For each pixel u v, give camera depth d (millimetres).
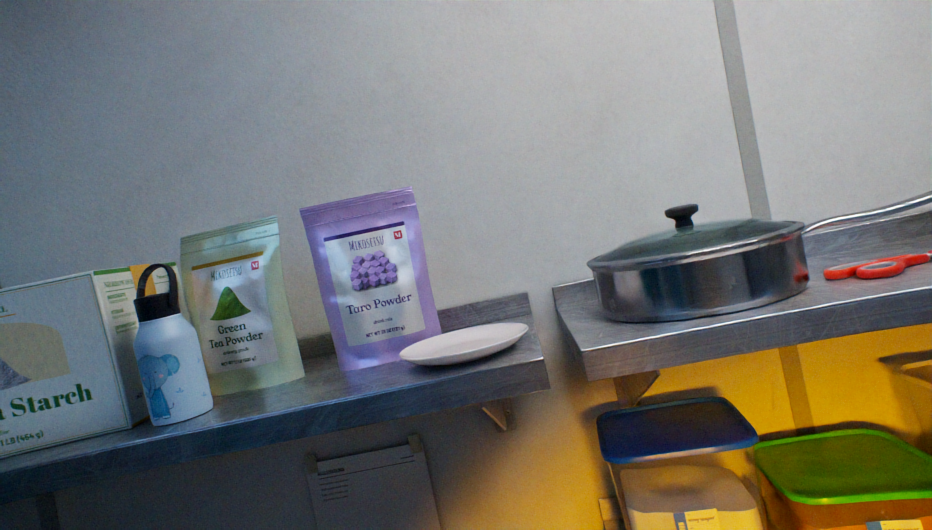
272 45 1008
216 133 1024
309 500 1056
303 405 704
